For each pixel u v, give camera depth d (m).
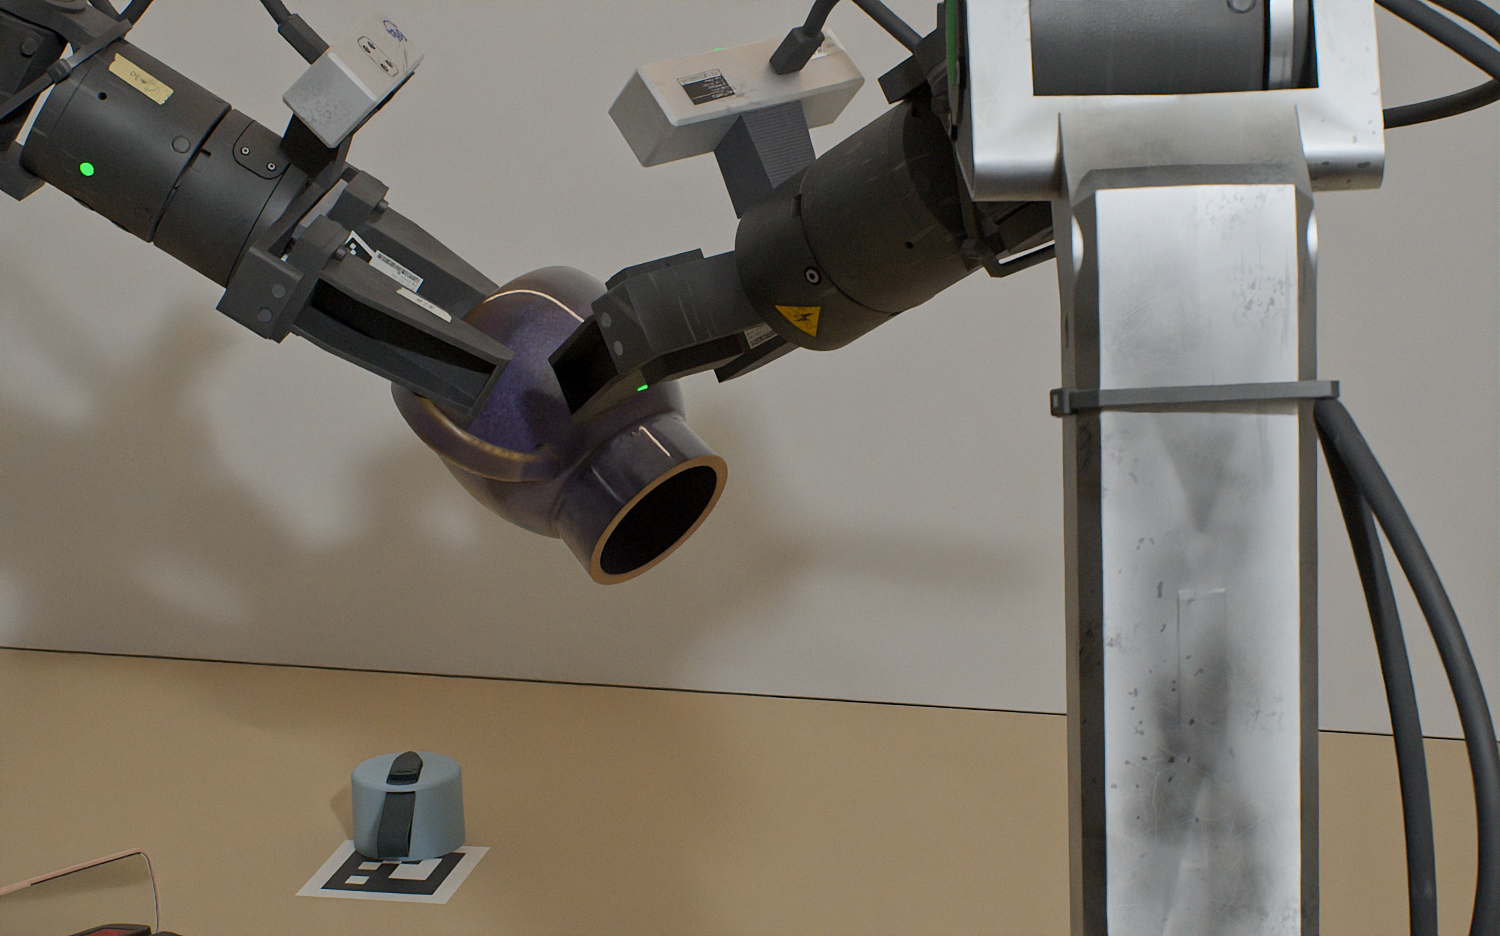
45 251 1.728
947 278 1.056
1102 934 0.725
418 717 1.661
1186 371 0.707
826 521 1.647
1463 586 1.567
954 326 1.604
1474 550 1.562
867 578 1.648
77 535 1.764
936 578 1.638
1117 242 0.705
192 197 1.168
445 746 1.617
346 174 1.261
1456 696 0.669
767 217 1.087
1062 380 0.739
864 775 1.560
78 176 1.172
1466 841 1.456
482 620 1.712
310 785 1.568
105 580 1.766
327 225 1.167
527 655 1.710
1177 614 0.714
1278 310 0.706
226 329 1.711
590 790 1.551
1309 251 0.708
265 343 1.707
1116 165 0.718
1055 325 1.590
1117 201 0.705
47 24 1.167
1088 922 0.728
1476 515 1.558
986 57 0.733
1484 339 1.536
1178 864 0.722
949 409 1.615
